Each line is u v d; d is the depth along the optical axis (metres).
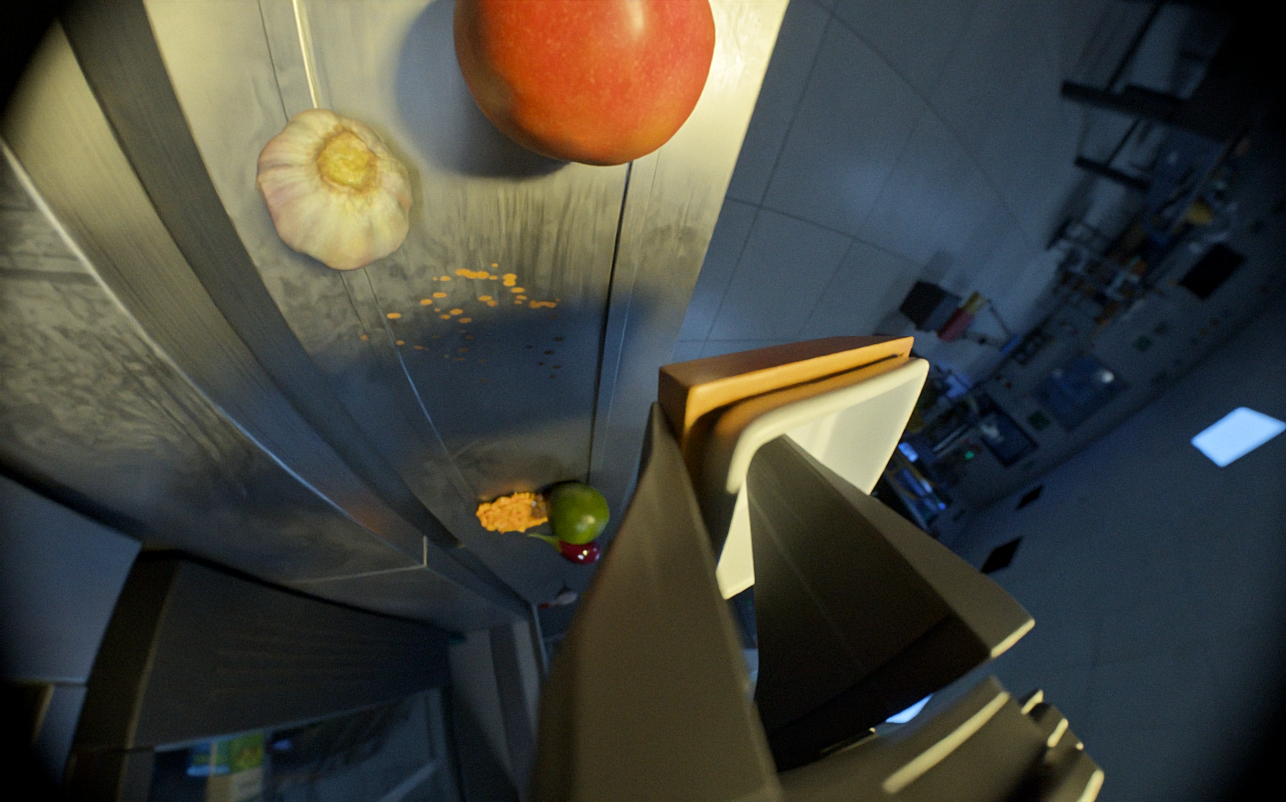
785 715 0.057
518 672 0.833
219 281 0.087
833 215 1.114
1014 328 3.651
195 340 0.072
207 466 0.097
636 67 0.055
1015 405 5.215
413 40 0.065
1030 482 4.898
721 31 0.092
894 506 4.711
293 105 0.060
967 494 6.350
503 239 0.138
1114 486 2.064
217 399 0.083
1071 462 3.868
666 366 0.092
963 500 6.155
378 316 0.136
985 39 0.579
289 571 0.205
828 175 0.962
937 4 0.497
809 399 0.066
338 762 0.285
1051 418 4.498
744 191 0.940
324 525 0.172
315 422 0.164
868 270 1.451
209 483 0.104
